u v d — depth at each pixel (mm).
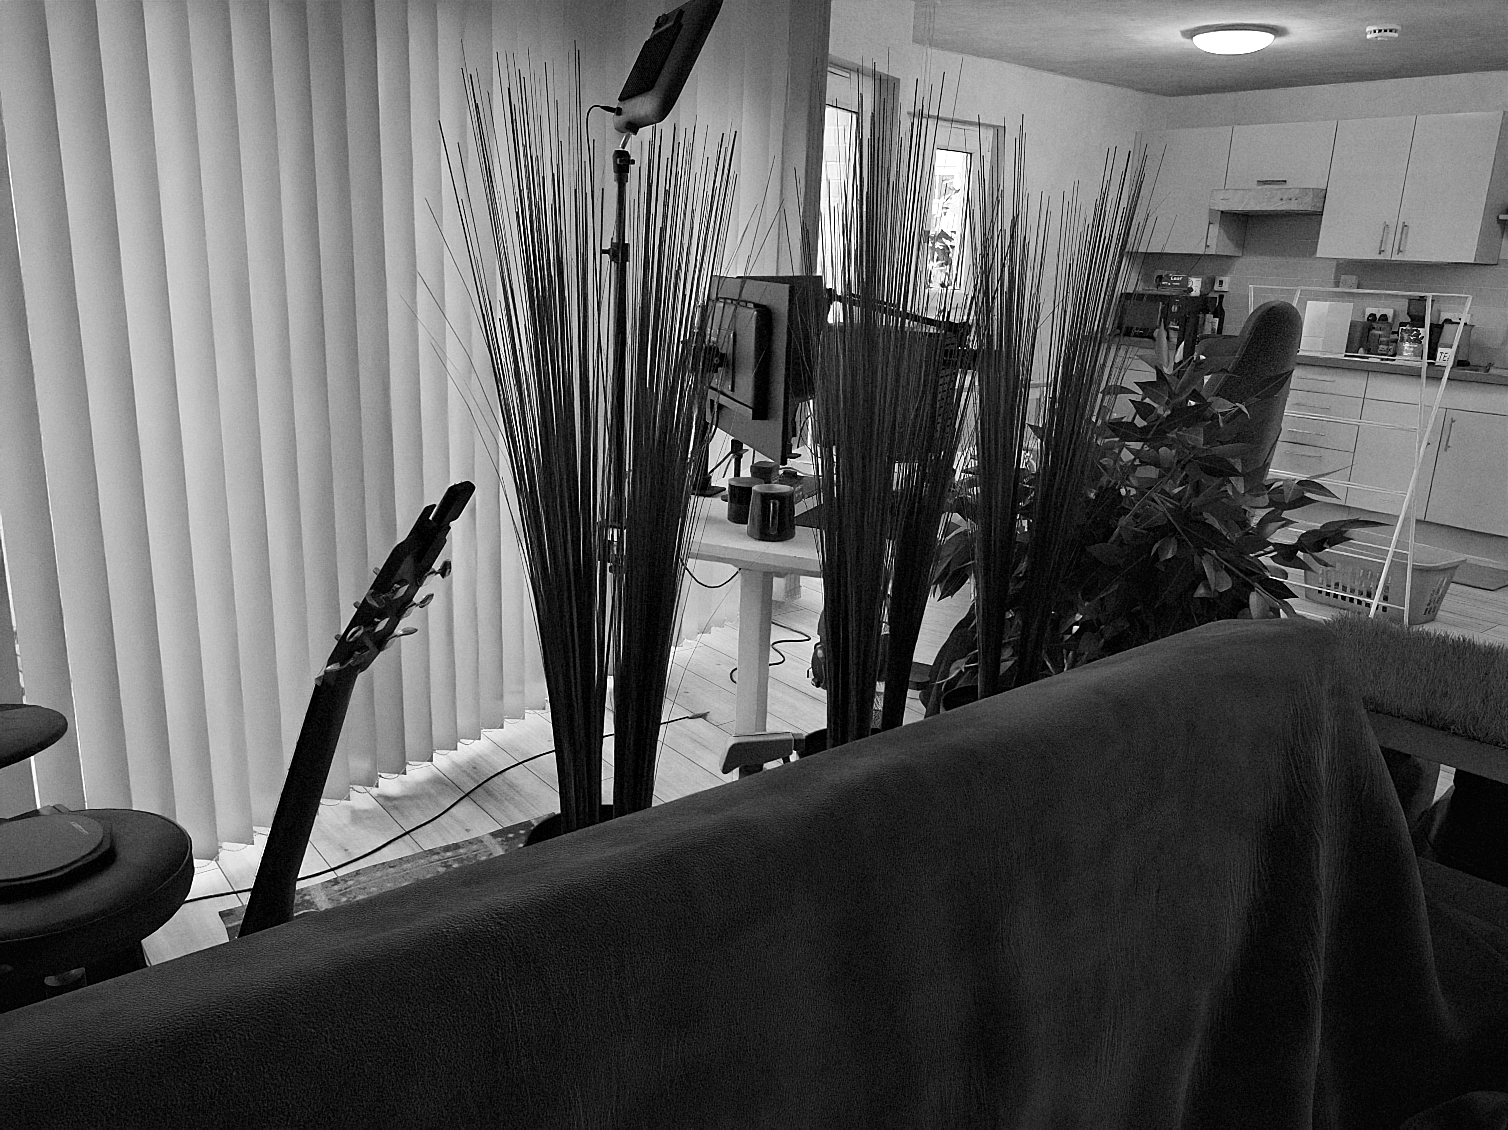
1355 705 1261
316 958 613
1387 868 1227
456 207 2686
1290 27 4954
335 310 2465
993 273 1425
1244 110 6787
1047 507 1457
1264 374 2281
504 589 3080
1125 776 988
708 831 762
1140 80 6541
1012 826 898
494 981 630
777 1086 744
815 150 3994
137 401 2159
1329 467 6096
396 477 2707
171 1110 530
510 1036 627
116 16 1982
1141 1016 988
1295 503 1507
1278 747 1157
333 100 2352
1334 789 1230
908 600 1390
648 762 1156
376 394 2583
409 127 2507
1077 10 4807
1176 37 5278
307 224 2346
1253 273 6863
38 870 1431
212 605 2336
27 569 2015
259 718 2479
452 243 2707
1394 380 5785
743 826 774
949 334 3212
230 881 2393
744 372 2148
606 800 2813
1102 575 1598
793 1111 752
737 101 3573
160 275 2093
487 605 3018
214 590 2326
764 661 2346
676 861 728
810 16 3827
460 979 622
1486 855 1562
